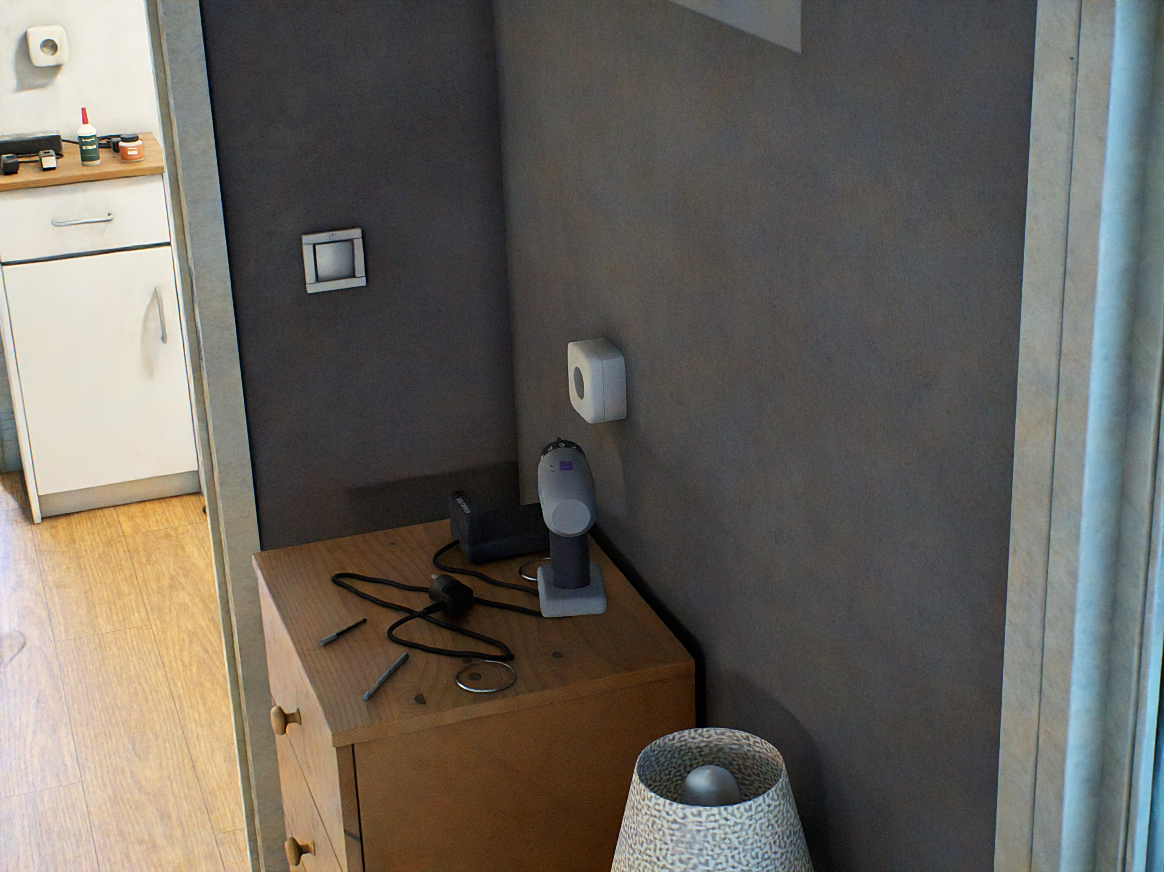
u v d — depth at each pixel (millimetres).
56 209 4243
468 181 2617
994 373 1442
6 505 4580
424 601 2269
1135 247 1271
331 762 2058
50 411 4395
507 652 2135
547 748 2098
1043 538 1384
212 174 2487
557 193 2404
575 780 2125
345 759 2023
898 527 1637
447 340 2687
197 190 2488
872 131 1568
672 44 1956
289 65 2483
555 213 2425
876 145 1565
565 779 2120
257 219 2539
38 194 4219
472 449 2758
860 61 1569
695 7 1883
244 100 2480
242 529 2671
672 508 2180
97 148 4285
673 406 2123
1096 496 1332
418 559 2374
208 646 3889
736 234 1874
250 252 2552
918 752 1670
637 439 2259
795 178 1724
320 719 2057
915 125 1497
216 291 2542
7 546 4367
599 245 2279
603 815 2154
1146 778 1383
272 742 2802
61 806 3367
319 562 2377
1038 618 1409
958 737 1593
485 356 2714
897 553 1647
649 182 2083
